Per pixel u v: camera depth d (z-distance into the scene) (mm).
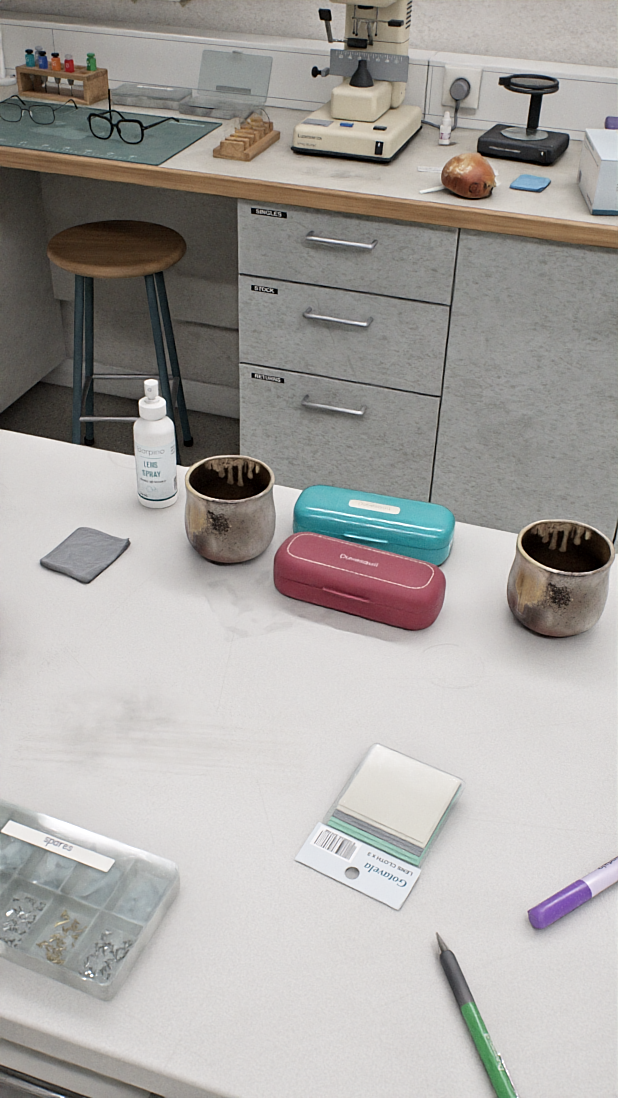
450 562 1106
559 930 757
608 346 2086
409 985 720
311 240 2123
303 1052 681
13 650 982
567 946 747
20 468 1234
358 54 2279
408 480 2398
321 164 2205
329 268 2184
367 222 2106
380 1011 705
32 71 2551
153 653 983
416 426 2317
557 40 2387
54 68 2543
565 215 1985
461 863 802
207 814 834
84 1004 704
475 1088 665
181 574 1080
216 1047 682
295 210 2140
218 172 2146
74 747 887
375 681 960
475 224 2010
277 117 2493
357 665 976
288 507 1182
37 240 2979
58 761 874
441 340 2191
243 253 2227
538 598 977
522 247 2035
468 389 2231
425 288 2141
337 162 2219
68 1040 687
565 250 2013
